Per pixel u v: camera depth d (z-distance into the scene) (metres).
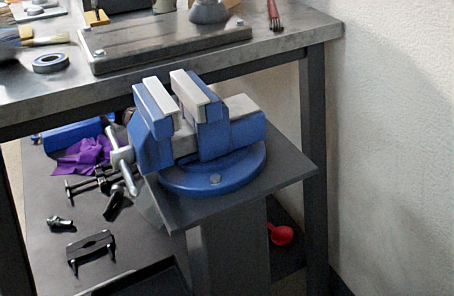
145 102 0.649
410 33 0.912
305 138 1.183
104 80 0.824
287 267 1.294
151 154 0.636
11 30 0.858
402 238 1.056
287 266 1.296
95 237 1.399
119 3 1.176
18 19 1.137
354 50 1.086
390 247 1.103
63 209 1.537
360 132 1.126
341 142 1.210
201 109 0.634
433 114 0.897
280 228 1.411
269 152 0.753
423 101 0.915
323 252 1.281
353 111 1.136
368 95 1.070
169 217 0.620
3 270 0.834
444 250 0.940
